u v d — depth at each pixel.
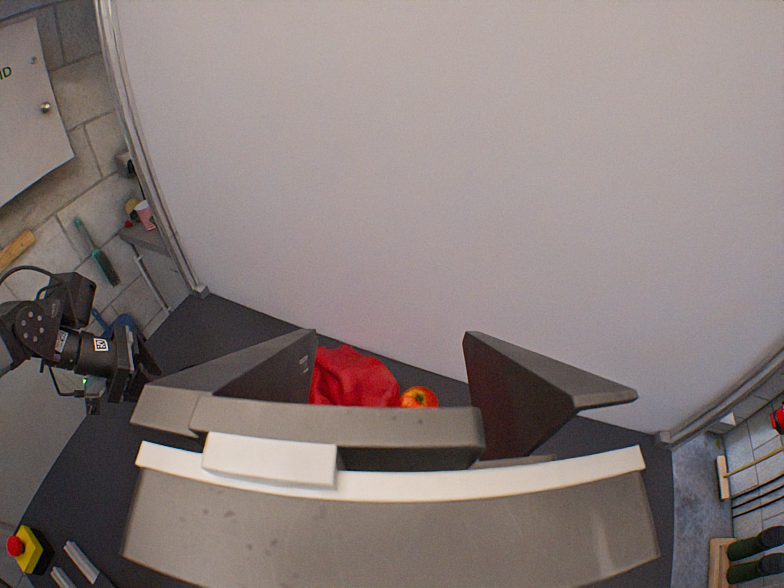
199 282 0.729
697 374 0.373
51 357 0.233
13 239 0.532
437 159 0.331
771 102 0.122
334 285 0.546
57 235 0.694
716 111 0.166
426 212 0.385
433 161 0.334
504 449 0.092
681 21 0.130
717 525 0.927
